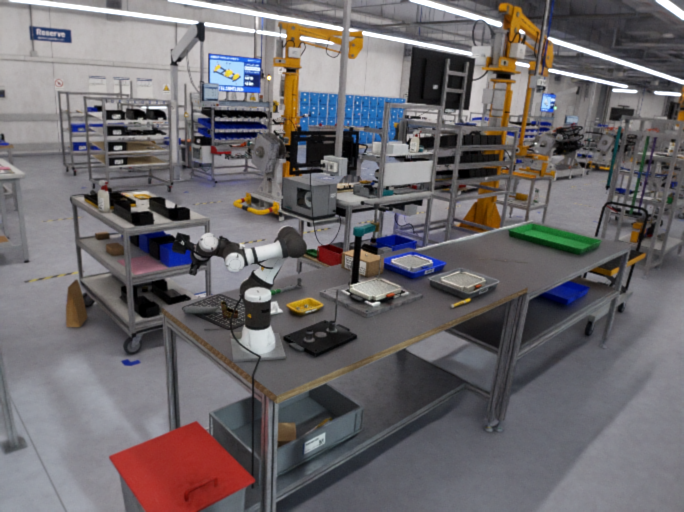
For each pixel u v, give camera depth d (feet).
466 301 7.583
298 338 6.088
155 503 4.821
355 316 6.925
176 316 6.550
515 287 8.433
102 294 12.310
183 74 44.540
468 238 11.694
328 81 56.003
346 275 8.463
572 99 92.735
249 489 6.647
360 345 6.132
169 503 4.837
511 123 53.047
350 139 25.960
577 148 43.961
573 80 79.600
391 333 6.497
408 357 10.395
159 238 12.141
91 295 12.642
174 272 11.190
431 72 18.824
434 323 6.870
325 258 15.611
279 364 5.581
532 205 25.136
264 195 24.321
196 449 5.612
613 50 51.311
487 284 8.441
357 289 7.481
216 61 29.065
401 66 63.334
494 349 9.196
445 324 6.910
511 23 21.192
